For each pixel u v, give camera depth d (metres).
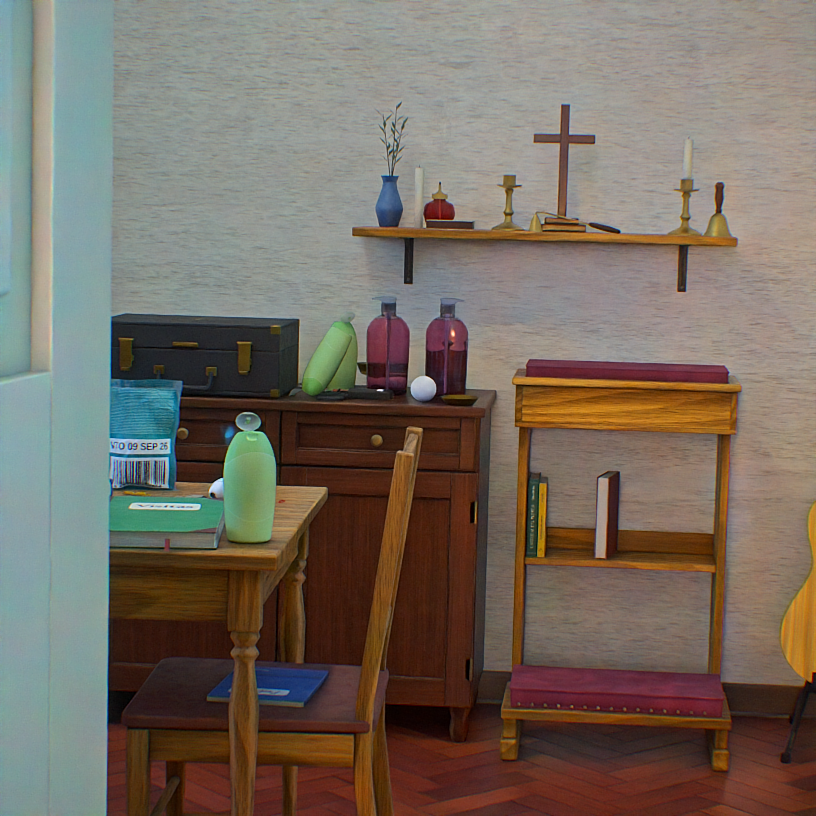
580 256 4.978
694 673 4.754
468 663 4.664
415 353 5.045
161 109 5.046
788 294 4.937
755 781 4.468
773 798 4.343
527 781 4.424
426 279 5.023
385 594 3.133
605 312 4.986
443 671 4.681
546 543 4.972
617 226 4.962
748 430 4.981
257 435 3.076
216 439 4.679
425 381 4.665
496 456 5.051
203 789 4.304
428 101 4.977
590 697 4.553
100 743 1.288
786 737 4.843
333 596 4.689
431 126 4.983
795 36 4.871
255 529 3.076
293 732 3.159
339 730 3.154
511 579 5.080
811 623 4.691
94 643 1.268
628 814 4.203
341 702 3.263
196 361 4.674
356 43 4.980
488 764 4.549
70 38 1.179
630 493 5.027
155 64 5.036
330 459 4.648
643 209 4.951
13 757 1.141
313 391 4.718
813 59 4.873
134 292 5.102
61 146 1.172
